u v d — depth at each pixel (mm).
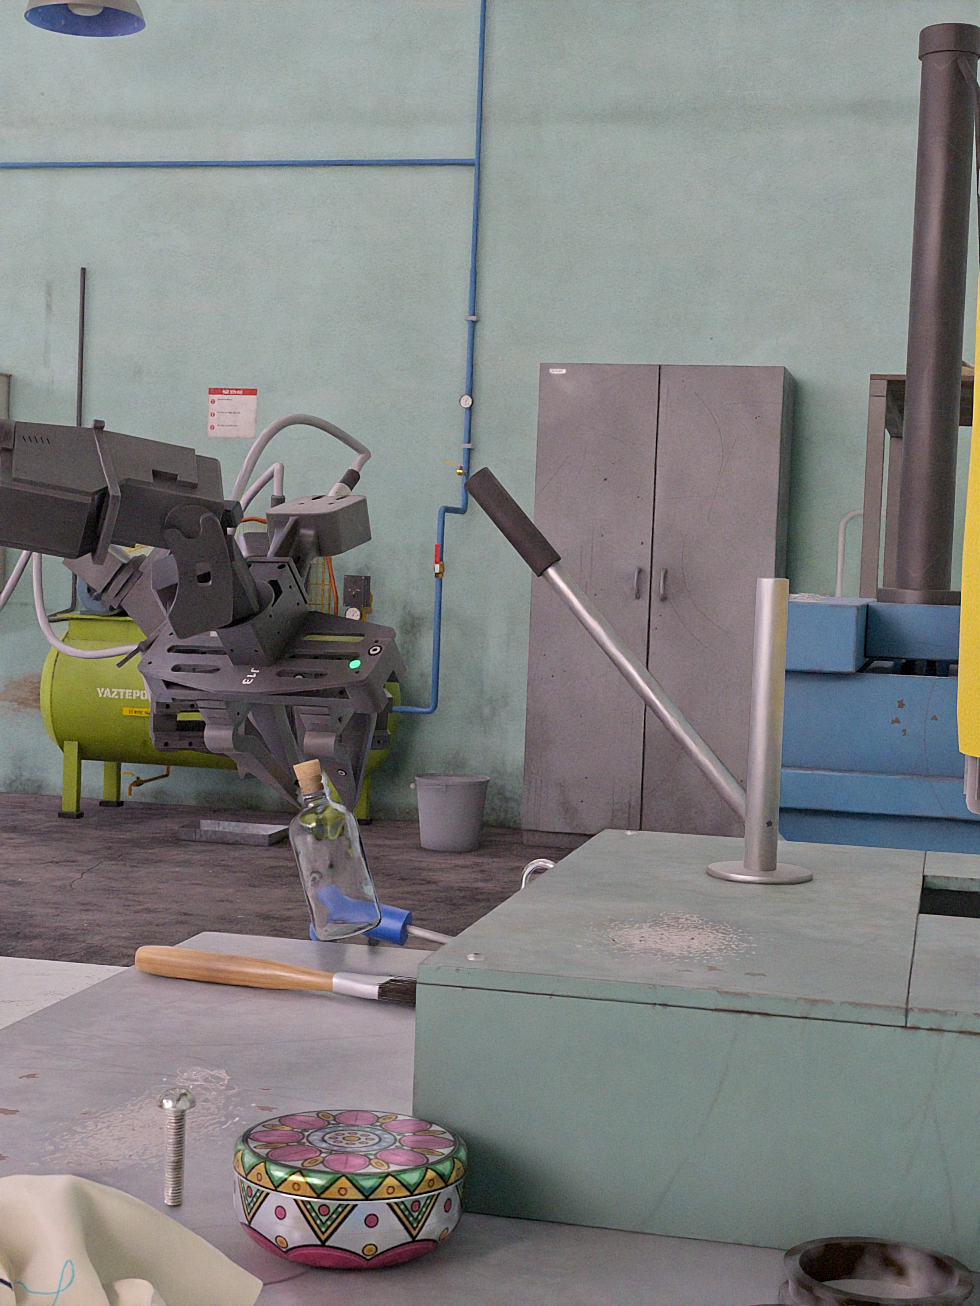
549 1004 797
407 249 7921
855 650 2004
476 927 892
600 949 853
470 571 7916
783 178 7567
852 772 2018
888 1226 769
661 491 7264
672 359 7694
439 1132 779
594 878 1041
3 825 7465
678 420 7238
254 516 7789
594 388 7305
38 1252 612
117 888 6211
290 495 8078
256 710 1137
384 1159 742
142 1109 936
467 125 7843
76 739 7709
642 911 949
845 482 7560
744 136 7594
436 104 7869
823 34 7510
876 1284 746
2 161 8310
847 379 7543
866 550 4048
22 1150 869
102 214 8217
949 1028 760
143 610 1347
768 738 1058
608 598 7326
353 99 7947
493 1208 806
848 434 7550
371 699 1041
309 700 1061
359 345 7984
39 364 8310
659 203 7680
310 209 8008
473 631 7923
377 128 7929
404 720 8005
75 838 7210
